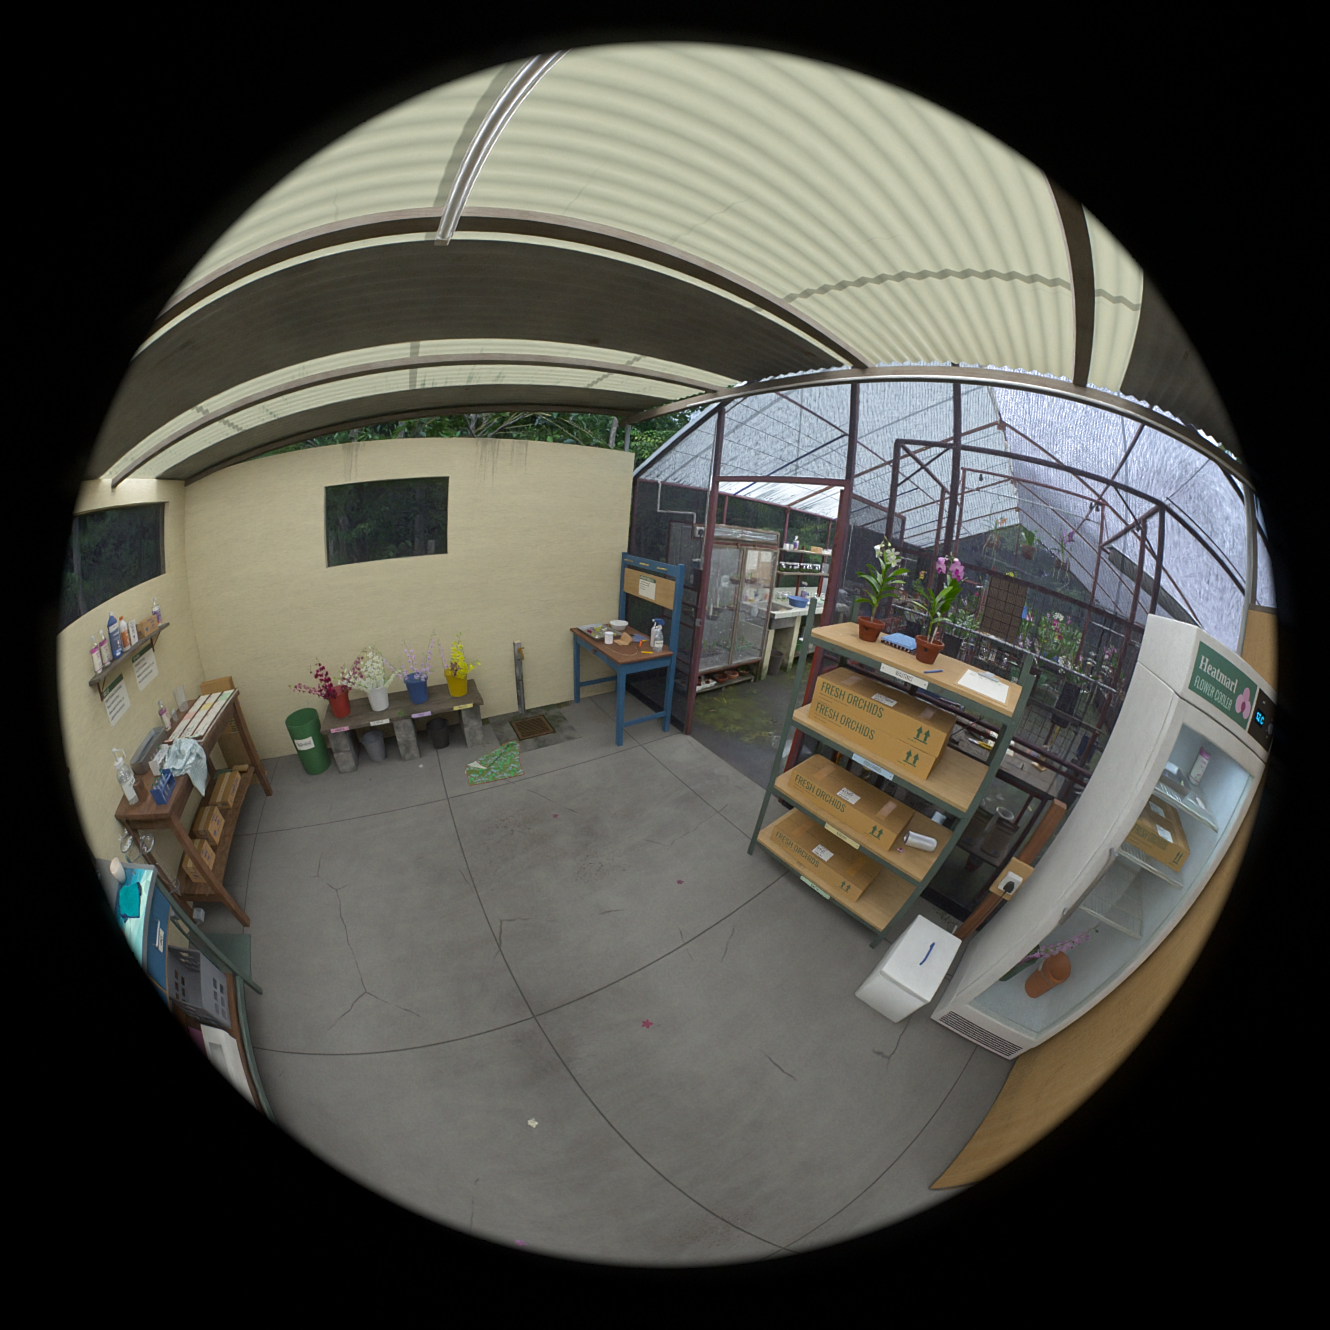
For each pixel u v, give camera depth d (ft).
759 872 6.130
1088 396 1.721
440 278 2.052
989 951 2.751
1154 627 1.589
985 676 3.820
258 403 2.287
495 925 4.498
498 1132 1.357
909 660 4.211
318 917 3.286
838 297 2.796
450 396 6.170
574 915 4.987
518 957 4.064
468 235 1.484
